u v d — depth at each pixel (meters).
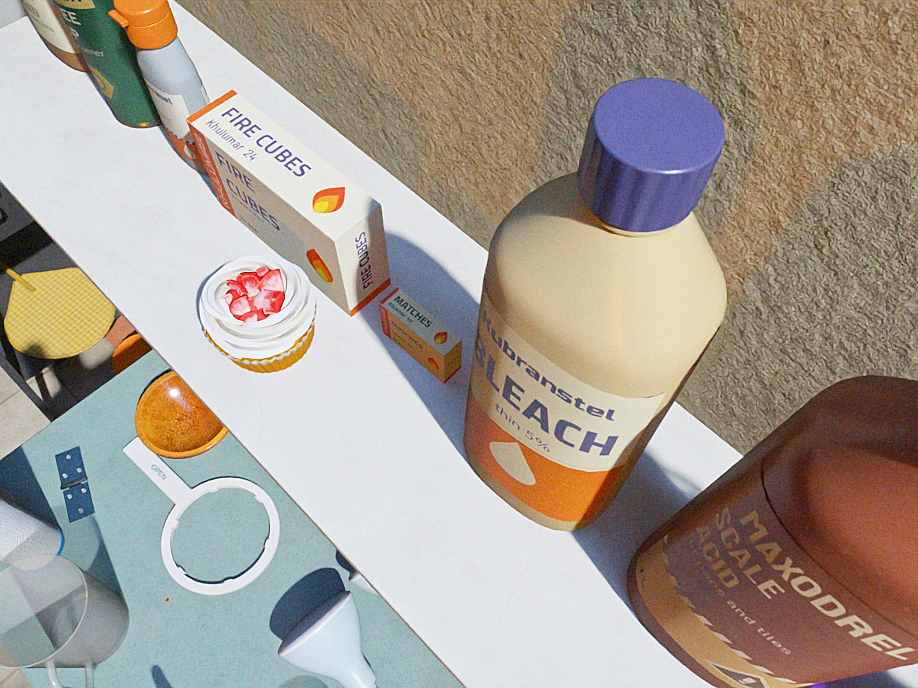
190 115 0.457
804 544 0.209
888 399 0.193
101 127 0.524
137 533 0.902
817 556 0.207
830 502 0.194
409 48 0.397
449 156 0.439
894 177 0.241
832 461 0.194
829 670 0.254
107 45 0.462
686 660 0.345
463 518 0.390
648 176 0.179
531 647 0.359
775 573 0.230
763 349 0.344
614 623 0.366
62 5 0.439
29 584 0.869
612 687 0.352
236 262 0.412
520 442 0.316
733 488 0.243
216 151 0.421
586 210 0.205
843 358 0.310
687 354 0.226
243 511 0.919
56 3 0.443
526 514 0.382
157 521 0.910
